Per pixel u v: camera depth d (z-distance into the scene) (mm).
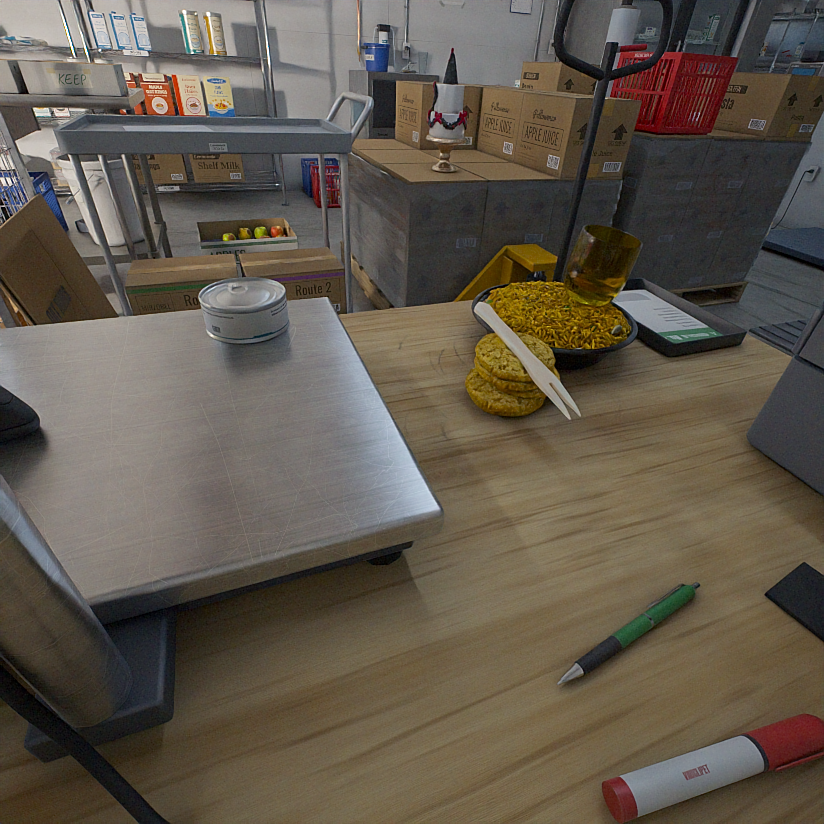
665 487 430
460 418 500
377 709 271
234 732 258
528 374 482
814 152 4019
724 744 252
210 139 1394
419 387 545
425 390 540
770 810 241
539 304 618
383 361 588
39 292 1571
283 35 3902
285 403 395
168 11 3583
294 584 333
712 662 302
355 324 668
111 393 395
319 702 272
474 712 272
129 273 1714
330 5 3896
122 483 314
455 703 275
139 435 354
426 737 261
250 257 1912
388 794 239
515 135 2173
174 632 278
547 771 251
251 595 324
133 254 1863
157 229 2513
